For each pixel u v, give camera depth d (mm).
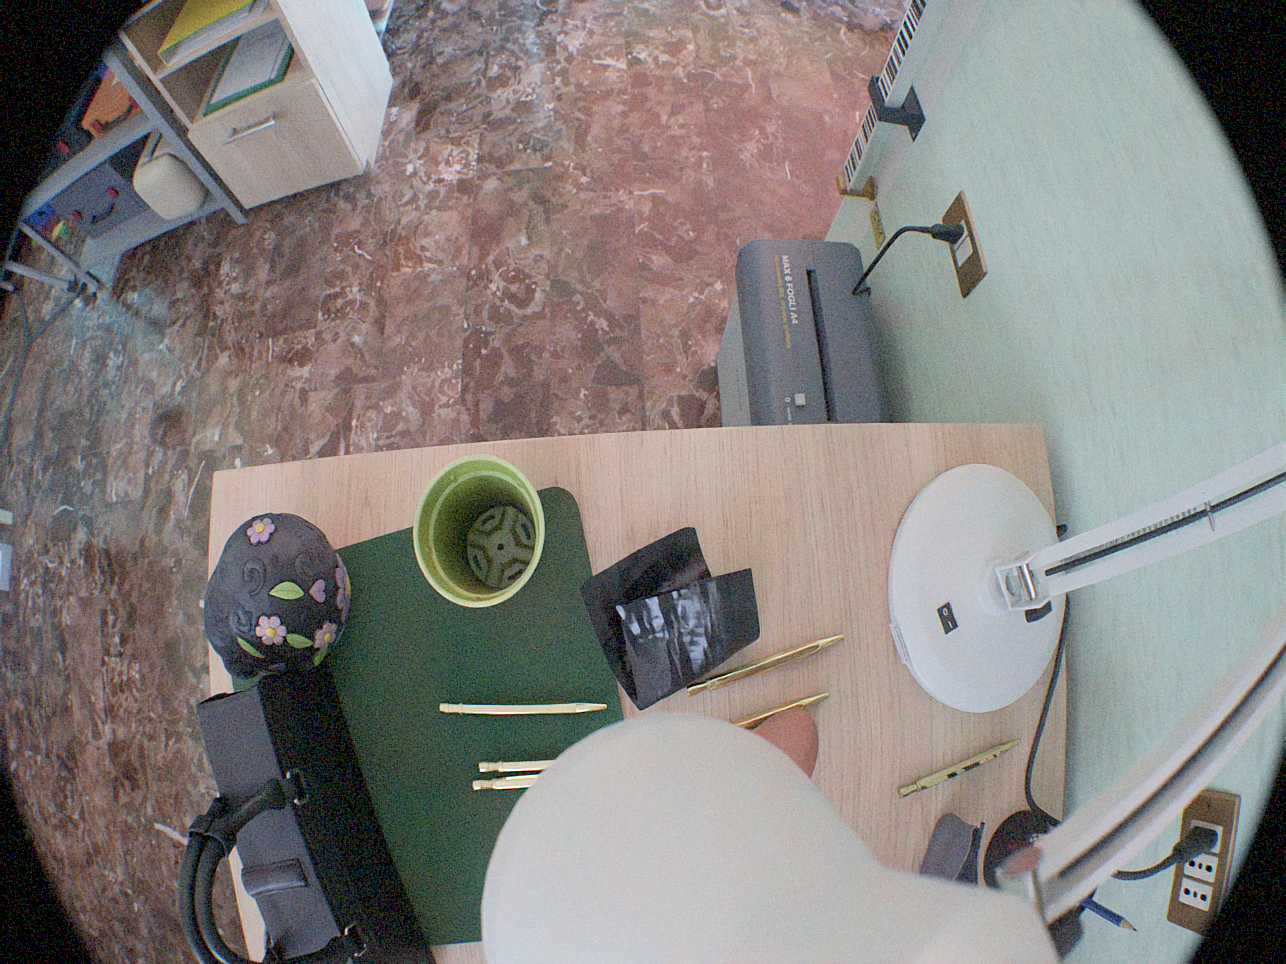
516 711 466
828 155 1401
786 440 514
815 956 97
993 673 456
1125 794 106
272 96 993
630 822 165
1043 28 398
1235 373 270
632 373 1300
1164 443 368
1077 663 504
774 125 1414
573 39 1466
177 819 1127
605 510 504
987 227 619
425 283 1336
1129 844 102
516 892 171
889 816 465
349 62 1146
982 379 687
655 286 1333
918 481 509
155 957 1045
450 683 478
